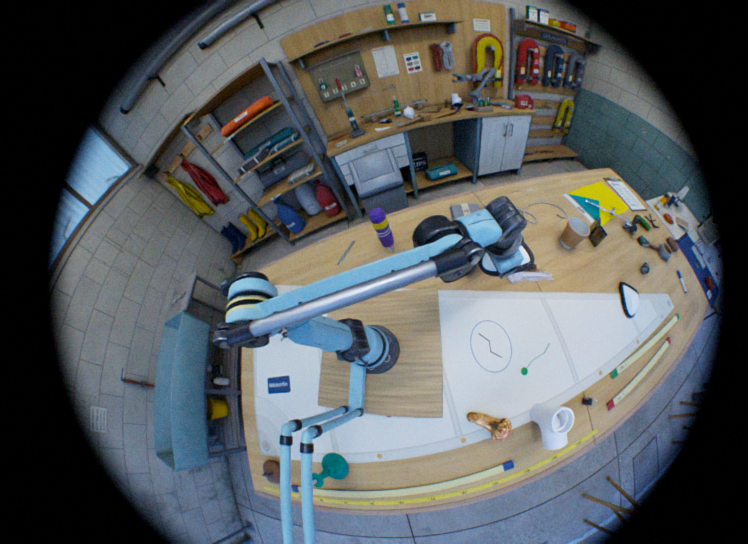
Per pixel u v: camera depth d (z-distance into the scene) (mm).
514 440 372
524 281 574
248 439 543
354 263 796
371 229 862
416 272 147
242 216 1994
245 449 1092
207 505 613
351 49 878
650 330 307
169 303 1259
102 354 435
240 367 1636
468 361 520
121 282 739
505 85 1217
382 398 522
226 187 1686
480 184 1909
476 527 590
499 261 289
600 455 526
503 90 1264
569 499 456
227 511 731
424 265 149
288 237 2296
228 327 141
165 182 1208
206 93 756
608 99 705
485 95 1345
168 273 1303
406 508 345
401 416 485
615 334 378
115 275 680
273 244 2383
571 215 622
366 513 353
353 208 2228
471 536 555
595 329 418
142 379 739
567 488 515
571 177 715
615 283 442
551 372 424
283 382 633
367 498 382
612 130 921
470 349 535
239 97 950
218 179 1556
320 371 608
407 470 410
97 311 465
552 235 613
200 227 1840
